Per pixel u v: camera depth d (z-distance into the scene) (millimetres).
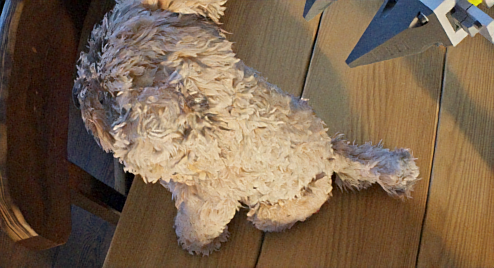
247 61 583
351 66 365
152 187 532
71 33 553
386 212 497
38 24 495
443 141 520
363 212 499
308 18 412
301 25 596
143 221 518
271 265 487
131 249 507
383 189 506
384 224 492
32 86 472
